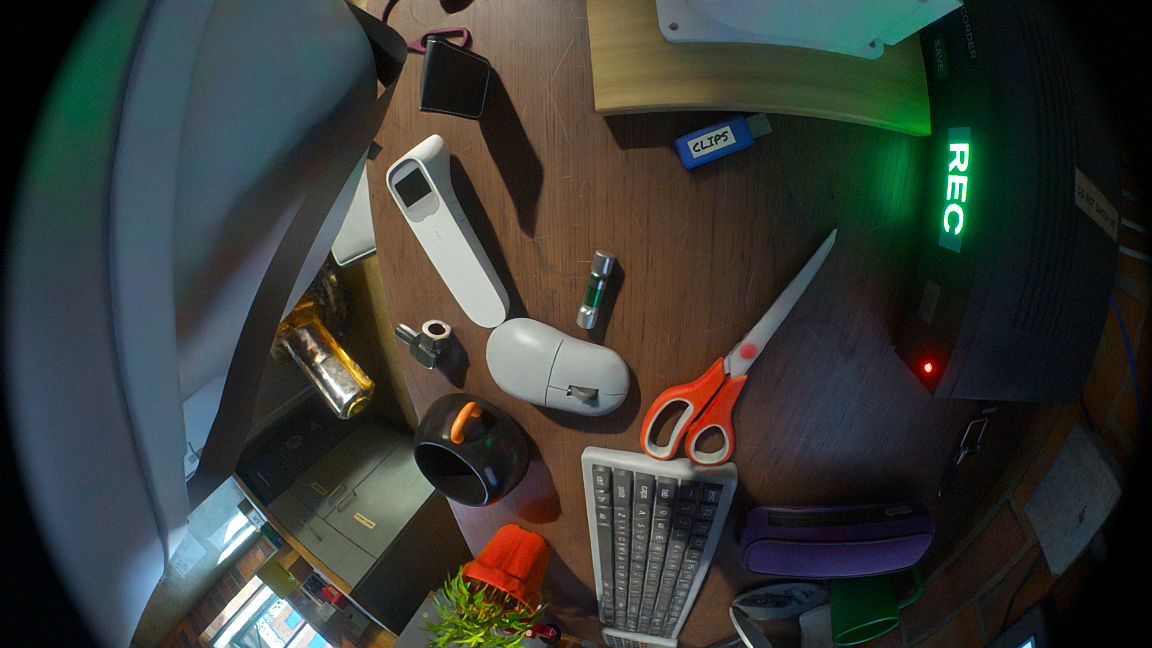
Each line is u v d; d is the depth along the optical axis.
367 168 0.255
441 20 0.184
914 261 0.152
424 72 0.145
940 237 0.122
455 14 0.179
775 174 0.168
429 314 0.294
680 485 0.253
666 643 0.430
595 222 0.215
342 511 1.105
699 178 0.184
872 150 0.139
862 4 0.065
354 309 1.472
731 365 0.215
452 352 0.302
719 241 0.195
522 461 0.294
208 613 0.668
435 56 0.142
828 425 0.214
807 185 0.164
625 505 0.282
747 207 0.182
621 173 0.198
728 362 0.217
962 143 0.088
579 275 0.234
